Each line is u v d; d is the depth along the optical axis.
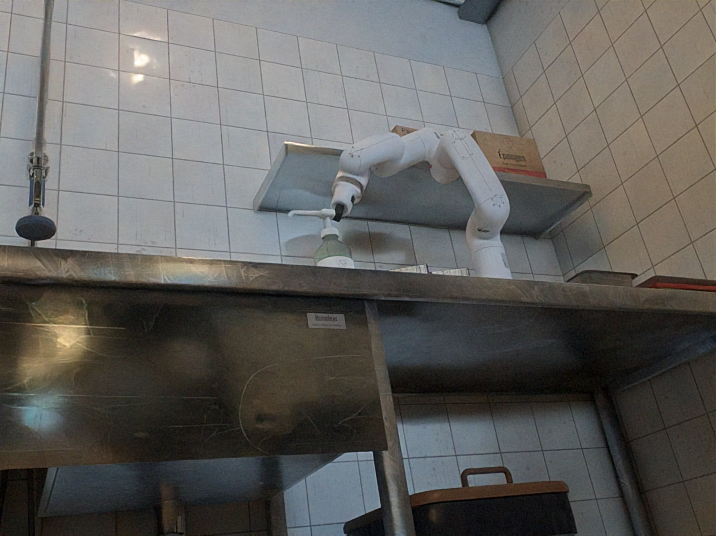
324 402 1.165
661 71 2.166
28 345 1.022
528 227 2.473
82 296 1.086
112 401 1.032
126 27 2.248
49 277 1.057
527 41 2.774
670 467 2.047
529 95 2.742
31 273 1.047
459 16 2.976
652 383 2.124
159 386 1.069
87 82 2.092
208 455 1.050
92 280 1.082
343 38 2.633
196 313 1.148
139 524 1.596
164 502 1.419
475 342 1.697
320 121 2.391
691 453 1.986
